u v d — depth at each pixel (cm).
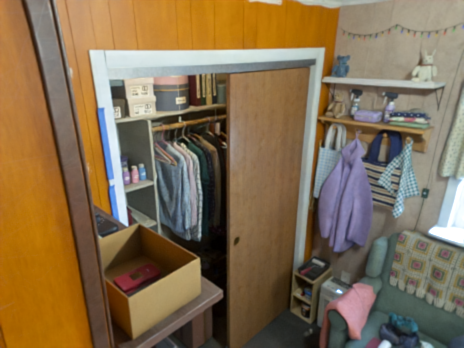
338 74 231.7
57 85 36.1
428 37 201.3
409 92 215.5
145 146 221.8
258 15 181.9
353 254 274.1
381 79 224.9
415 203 230.3
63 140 37.9
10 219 37.0
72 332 45.9
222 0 163.2
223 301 309.7
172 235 305.1
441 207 220.0
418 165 222.7
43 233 39.7
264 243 248.3
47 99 36.0
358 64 232.7
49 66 35.1
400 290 231.5
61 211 40.4
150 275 71.7
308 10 209.7
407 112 205.3
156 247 77.2
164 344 91.3
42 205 38.8
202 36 160.4
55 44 35.0
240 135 199.0
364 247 265.5
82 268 43.7
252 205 225.7
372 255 232.3
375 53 223.5
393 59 217.1
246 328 261.2
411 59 210.3
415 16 204.0
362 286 229.3
